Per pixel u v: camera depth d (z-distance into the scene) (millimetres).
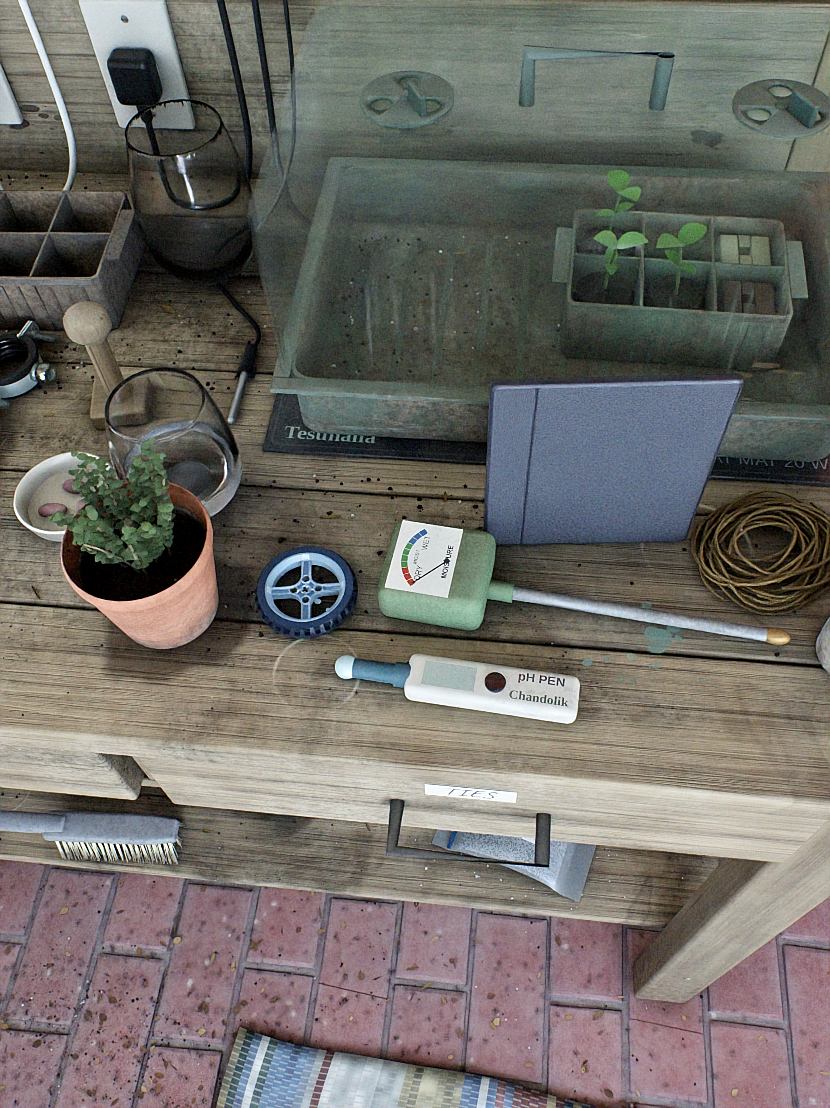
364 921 1349
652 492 587
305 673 592
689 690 576
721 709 568
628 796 558
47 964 1331
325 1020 1281
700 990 1180
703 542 621
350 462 684
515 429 536
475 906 1137
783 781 543
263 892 1377
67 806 1216
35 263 734
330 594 614
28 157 884
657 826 632
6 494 679
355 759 560
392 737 566
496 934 1333
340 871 1157
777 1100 1211
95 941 1349
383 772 569
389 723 571
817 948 1309
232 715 578
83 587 563
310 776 624
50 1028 1290
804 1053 1238
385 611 601
